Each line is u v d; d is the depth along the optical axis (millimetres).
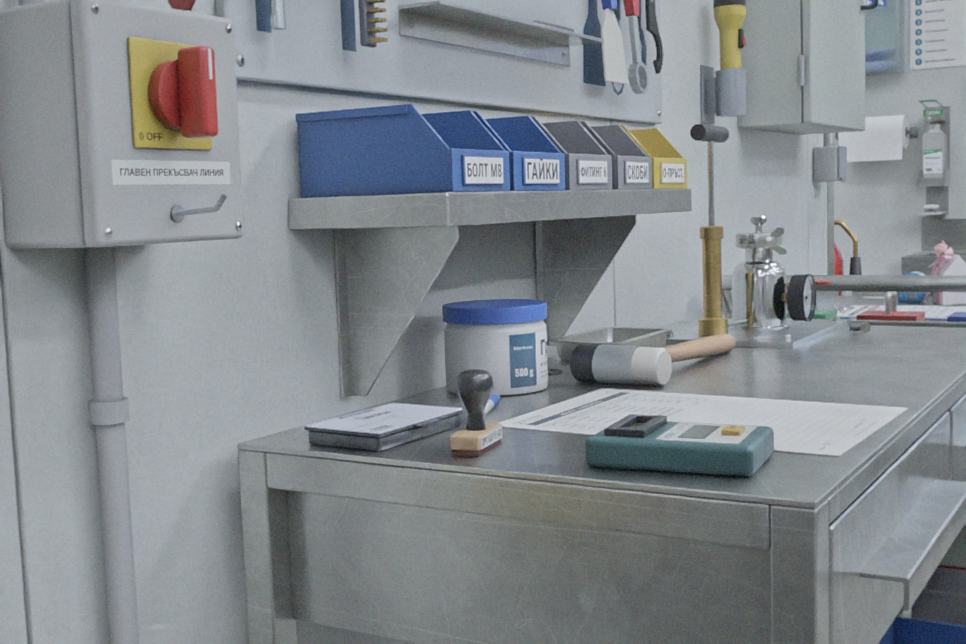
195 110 782
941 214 4343
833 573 770
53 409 841
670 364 1201
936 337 1513
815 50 2046
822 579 745
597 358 1211
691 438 823
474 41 1299
